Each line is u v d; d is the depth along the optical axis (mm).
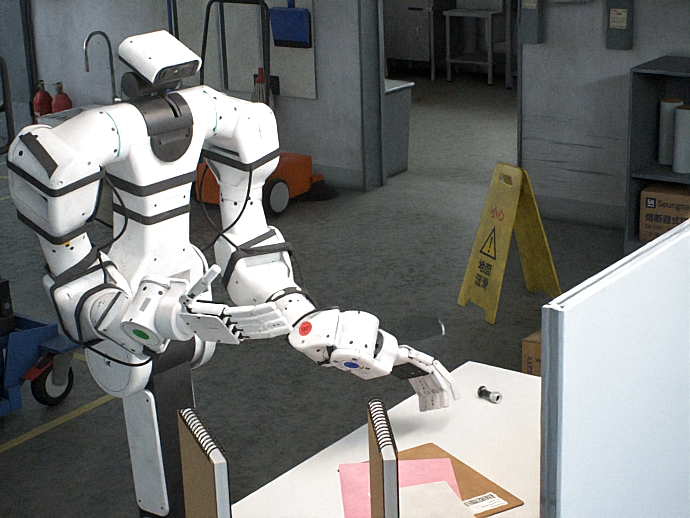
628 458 1530
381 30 7446
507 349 5220
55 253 2446
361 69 7358
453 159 8246
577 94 6651
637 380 1515
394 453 1944
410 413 2737
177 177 2515
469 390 2839
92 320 2366
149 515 2736
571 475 1411
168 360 2623
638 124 6166
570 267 6161
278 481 2469
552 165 6840
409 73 11212
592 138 6668
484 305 5544
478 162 8151
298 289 2654
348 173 7618
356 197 7464
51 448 4501
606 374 1443
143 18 8216
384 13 10870
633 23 6380
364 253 6468
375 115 7526
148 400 2631
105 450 4473
